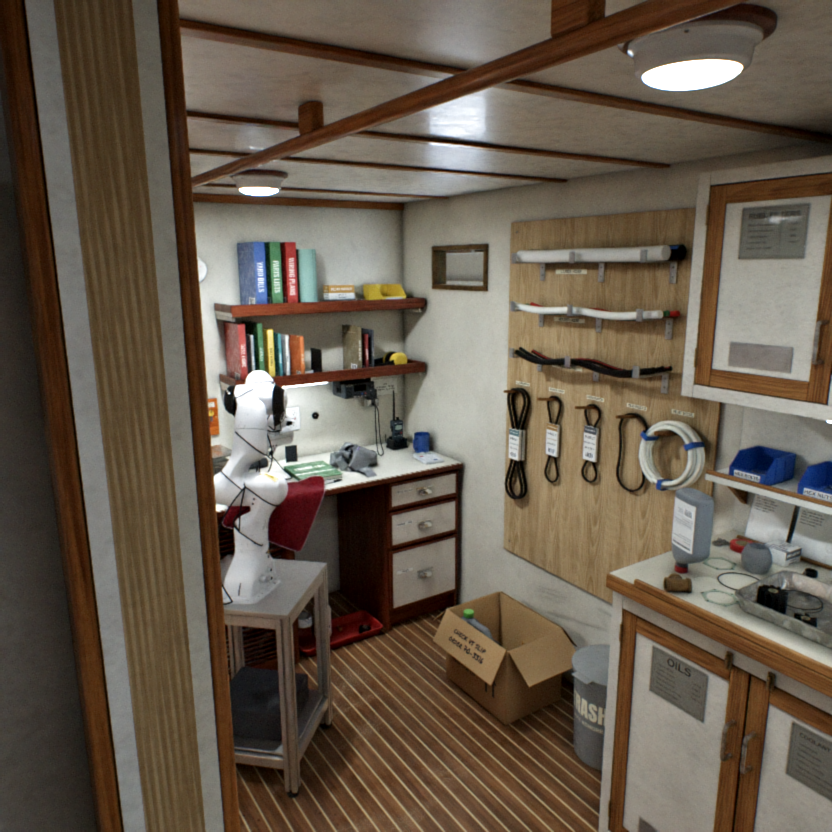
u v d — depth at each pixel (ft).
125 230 1.182
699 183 5.768
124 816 1.375
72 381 1.180
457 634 9.055
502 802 7.352
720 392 5.849
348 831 6.991
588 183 8.096
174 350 1.263
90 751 1.342
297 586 7.564
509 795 7.448
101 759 1.328
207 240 9.862
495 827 7.026
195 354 1.286
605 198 7.915
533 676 8.231
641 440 7.860
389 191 9.601
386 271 11.545
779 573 5.742
